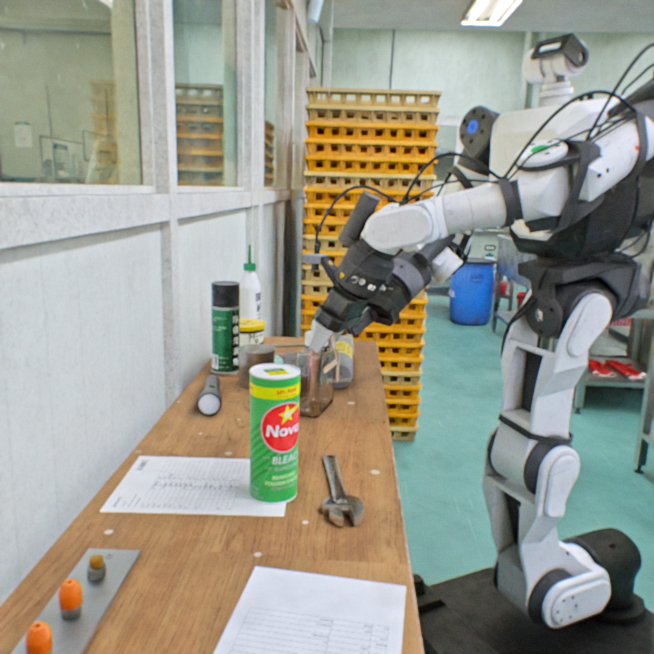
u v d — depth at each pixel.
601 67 8.173
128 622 0.612
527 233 1.305
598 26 5.164
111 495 0.852
